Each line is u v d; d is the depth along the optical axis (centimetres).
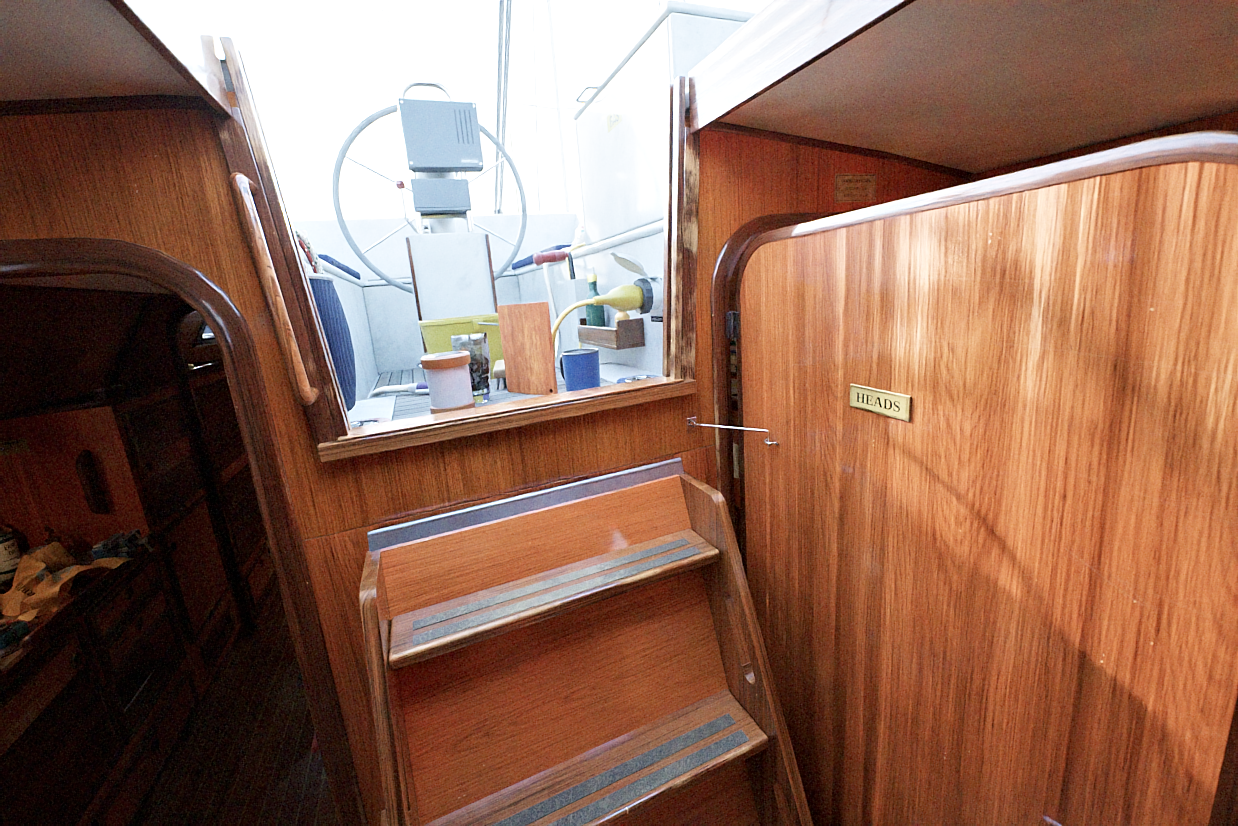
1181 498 38.5
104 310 188.0
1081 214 42.1
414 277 177.5
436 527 81.0
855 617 76.5
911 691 67.6
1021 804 54.5
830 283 71.9
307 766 175.9
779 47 66.0
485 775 75.5
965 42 64.0
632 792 73.6
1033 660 51.1
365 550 80.2
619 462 95.7
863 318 66.8
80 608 141.9
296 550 75.5
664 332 97.9
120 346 209.8
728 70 76.2
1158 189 37.4
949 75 73.0
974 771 59.7
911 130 95.3
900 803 72.5
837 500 76.8
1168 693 40.9
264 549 286.0
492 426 81.8
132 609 164.4
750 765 87.9
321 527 77.1
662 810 83.0
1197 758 39.7
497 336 135.6
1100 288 41.6
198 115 63.4
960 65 70.0
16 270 58.7
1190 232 36.1
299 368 65.9
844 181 105.5
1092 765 47.1
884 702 72.9
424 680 75.4
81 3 43.3
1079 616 46.5
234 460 265.8
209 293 66.2
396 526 78.9
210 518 230.8
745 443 101.5
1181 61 68.3
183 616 195.9
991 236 49.5
